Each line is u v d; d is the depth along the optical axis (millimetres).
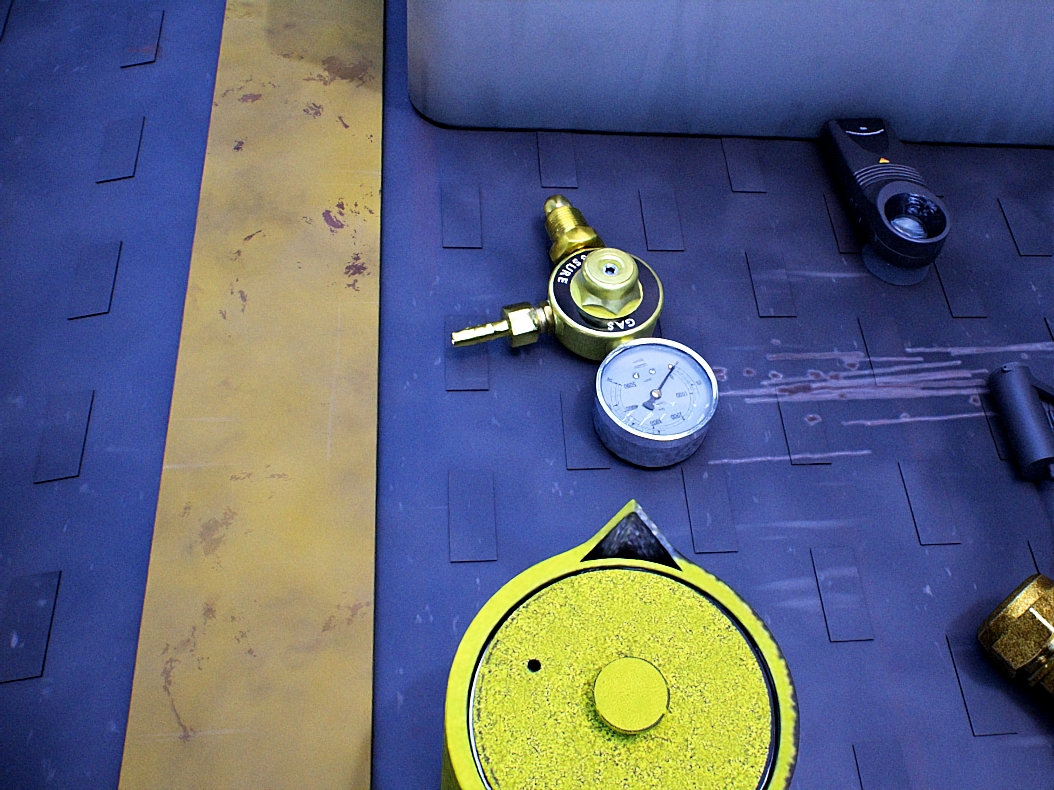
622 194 743
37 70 764
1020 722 574
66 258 664
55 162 711
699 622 411
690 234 732
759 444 647
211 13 783
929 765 555
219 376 612
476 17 686
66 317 639
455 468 609
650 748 382
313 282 657
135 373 613
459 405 632
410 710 532
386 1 817
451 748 374
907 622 597
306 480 585
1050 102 795
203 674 521
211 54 760
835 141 763
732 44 724
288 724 514
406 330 656
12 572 552
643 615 409
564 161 750
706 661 403
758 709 396
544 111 749
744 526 615
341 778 504
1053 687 558
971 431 675
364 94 751
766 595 594
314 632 540
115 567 550
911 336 710
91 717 510
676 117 766
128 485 576
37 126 732
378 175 712
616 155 763
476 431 624
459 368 645
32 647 528
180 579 545
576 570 417
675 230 730
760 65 740
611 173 752
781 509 625
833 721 560
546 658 395
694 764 381
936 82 769
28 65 768
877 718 564
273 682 524
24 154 719
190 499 569
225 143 708
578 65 723
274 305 644
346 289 658
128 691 518
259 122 722
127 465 582
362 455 598
